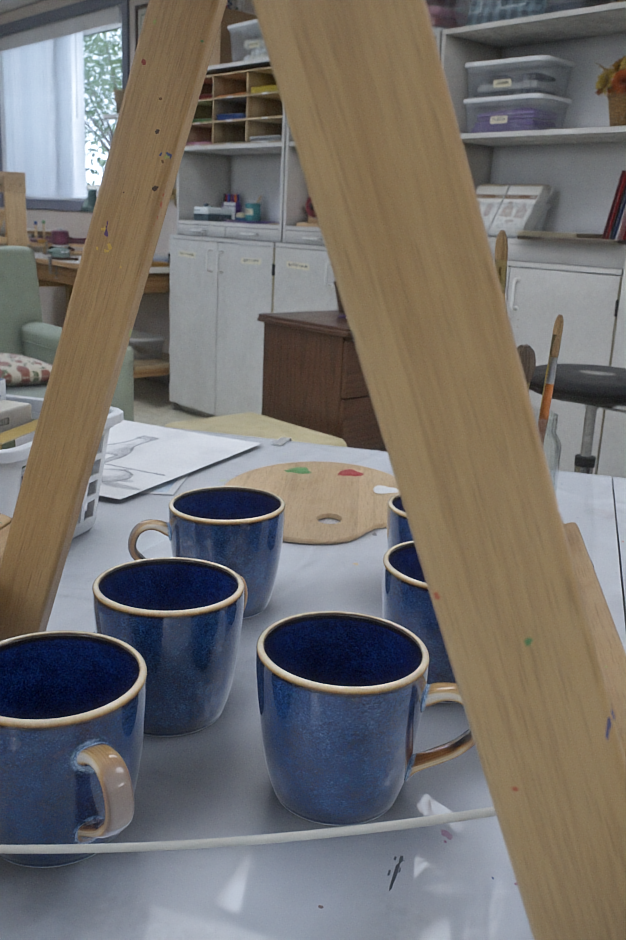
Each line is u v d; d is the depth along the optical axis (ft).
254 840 1.104
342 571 2.626
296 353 9.867
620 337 9.246
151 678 1.695
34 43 20.349
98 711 1.331
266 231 13.505
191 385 15.332
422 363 0.699
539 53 10.886
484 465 0.712
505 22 9.956
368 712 1.431
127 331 1.717
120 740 1.375
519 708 0.759
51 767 1.317
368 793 1.495
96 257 1.667
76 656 1.570
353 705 1.423
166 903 1.339
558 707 0.753
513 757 0.771
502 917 1.342
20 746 1.301
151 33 1.553
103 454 2.802
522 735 0.765
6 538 2.036
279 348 10.071
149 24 1.550
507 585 0.734
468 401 0.701
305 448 4.005
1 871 1.392
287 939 1.283
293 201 13.165
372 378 0.710
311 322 9.531
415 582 1.853
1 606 1.887
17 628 1.894
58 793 1.336
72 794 1.346
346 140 0.667
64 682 1.578
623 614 2.417
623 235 9.618
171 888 1.369
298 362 9.863
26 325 11.130
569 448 9.961
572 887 0.794
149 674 1.692
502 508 0.718
